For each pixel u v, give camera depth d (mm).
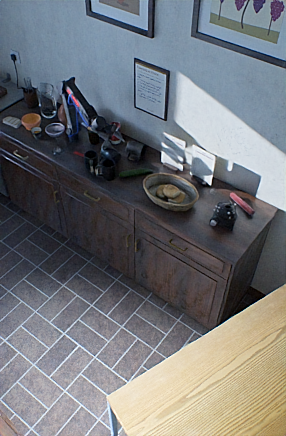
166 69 2399
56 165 2723
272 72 2029
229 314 2857
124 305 3044
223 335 1820
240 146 2399
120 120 2883
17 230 3494
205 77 2273
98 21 2496
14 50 3142
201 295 2598
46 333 2894
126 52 2504
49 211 3192
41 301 3058
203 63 2231
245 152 2402
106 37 2530
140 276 2934
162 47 2329
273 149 2278
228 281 2397
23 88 3300
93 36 2588
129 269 2972
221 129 2410
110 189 2551
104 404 2591
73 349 2821
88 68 2778
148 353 2809
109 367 2743
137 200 2493
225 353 1767
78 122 2739
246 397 1650
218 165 2582
